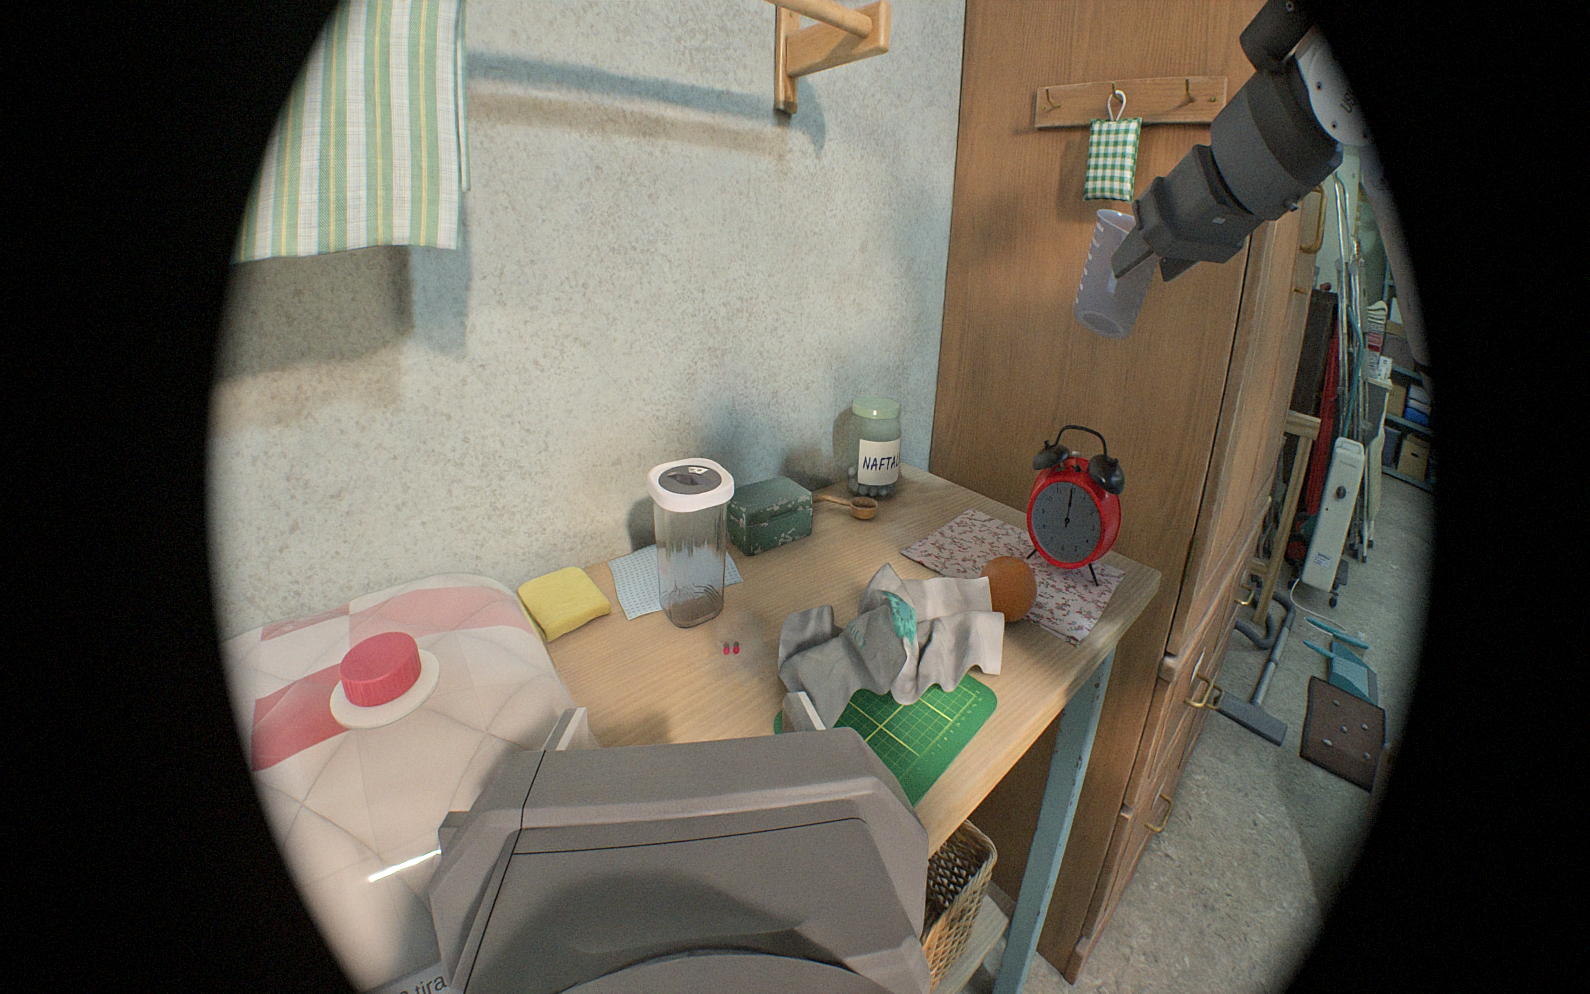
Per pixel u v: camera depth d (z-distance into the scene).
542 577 0.587
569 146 0.538
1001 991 0.944
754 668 0.512
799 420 0.842
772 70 0.673
